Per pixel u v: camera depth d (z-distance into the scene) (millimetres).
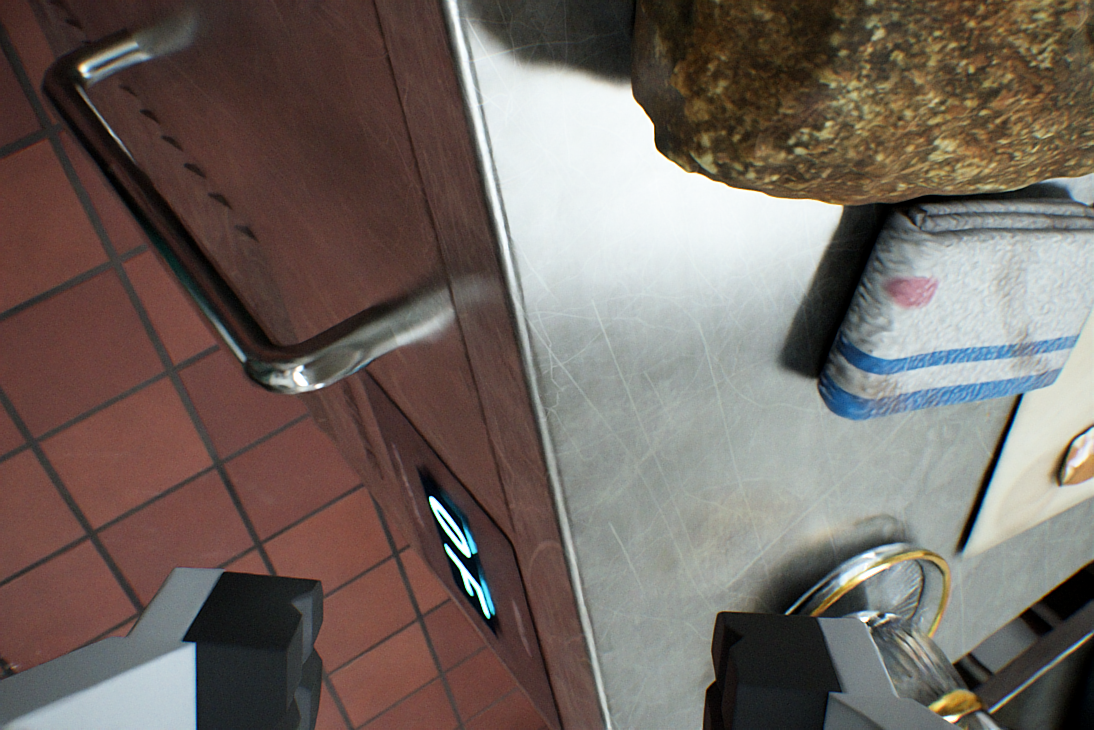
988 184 273
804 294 372
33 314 1280
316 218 468
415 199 350
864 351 378
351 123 367
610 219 310
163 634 116
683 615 437
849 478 448
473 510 508
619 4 275
